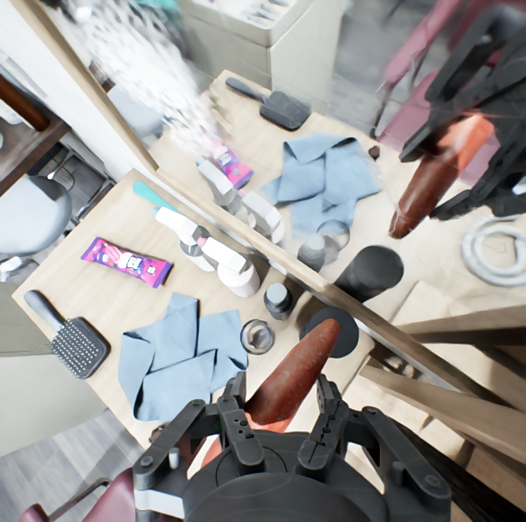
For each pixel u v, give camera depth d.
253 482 0.082
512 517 0.154
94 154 0.965
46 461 1.243
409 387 0.262
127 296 0.543
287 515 0.071
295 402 0.186
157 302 0.531
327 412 0.154
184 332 0.484
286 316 0.436
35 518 0.582
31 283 0.583
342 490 0.106
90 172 1.719
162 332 0.483
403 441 0.130
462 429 0.187
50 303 0.562
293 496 0.076
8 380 0.638
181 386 0.465
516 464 0.208
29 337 0.703
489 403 0.165
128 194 0.618
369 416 0.150
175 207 0.590
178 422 0.148
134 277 0.554
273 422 0.181
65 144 1.608
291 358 0.196
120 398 0.486
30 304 0.551
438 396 0.213
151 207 0.599
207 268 0.503
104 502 0.751
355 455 0.414
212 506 0.080
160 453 0.126
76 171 1.738
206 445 0.445
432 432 0.394
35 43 0.337
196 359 0.467
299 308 0.490
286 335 0.479
